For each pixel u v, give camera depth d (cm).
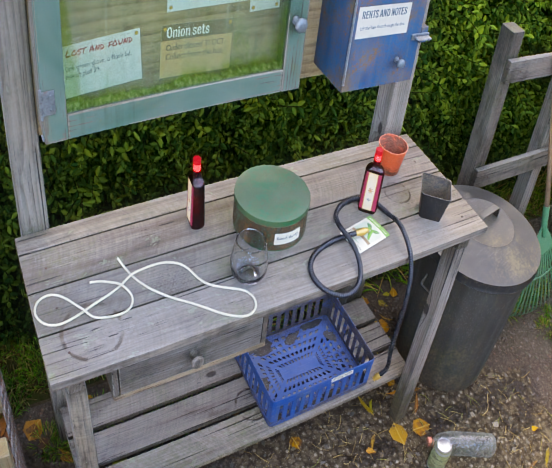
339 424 231.4
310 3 162.0
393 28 160.4
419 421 235.5
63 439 211.4
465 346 228.9
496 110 243.9
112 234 162.0
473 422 237.6
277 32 162.3
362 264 163.5
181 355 149.5
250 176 169.8
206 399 208.7
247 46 160.4
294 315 229.0
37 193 153.6
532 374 256.3
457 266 191.5
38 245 156.2
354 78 163.8
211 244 163.9
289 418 206.8
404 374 222.9
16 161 145.7
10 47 129.6
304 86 234.4
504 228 220.2
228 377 215.8
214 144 224.8
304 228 168.9
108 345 139.1
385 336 235.5
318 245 168.5
